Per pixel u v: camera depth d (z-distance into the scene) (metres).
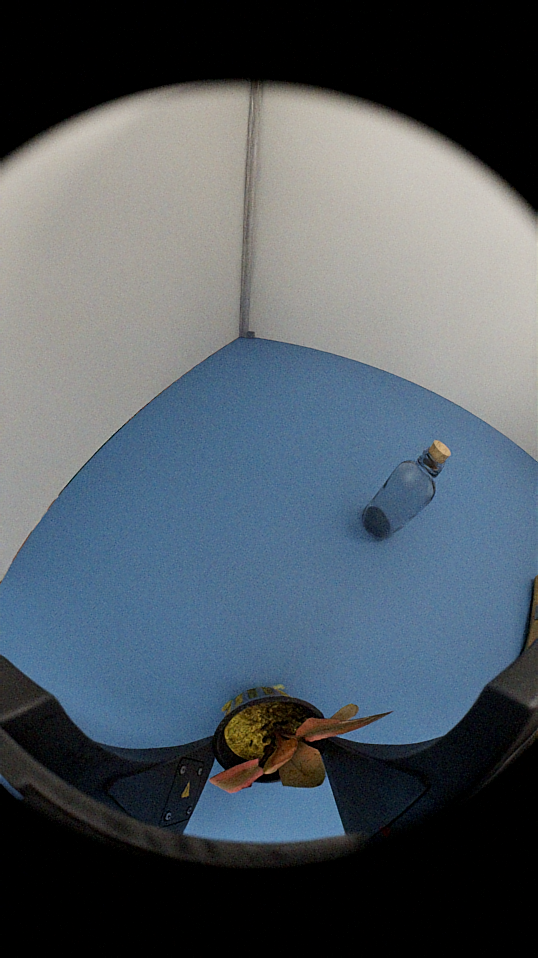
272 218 0.275
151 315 0.231
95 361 0.186
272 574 0.155
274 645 0.121
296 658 0.114
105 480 0.206
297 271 0.369
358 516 0.189
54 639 0.101
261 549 0.168
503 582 0.119
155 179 0.086
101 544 0.161
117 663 0.102
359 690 0.092
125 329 0.204
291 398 0.318
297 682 0.102
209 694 0.096
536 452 0.299
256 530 0.179
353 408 0.315
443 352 0.350
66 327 0.134
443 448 0.106
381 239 0.230
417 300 0.299
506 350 0.225
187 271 0.246
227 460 0.229
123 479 0.208
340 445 0.253
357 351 0.466
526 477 0.246
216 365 0.393
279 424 0.273
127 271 0.159
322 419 0.287
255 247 0.348
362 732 0.067
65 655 0.095
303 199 0.215
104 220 0.090
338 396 0.336
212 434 0.256
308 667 0.109
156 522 0.180
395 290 0.309
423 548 0.164
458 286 0.211
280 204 0.240
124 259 0.145
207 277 0.297
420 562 0.155
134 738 0.064
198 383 0.341
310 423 0.279
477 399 0.368
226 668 0.110
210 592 0.145
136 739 0.064
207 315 0.355
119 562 0.153
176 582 0.148
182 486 0.206
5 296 0.063
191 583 0.148
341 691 0.094
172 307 0.260
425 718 0.058
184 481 0.209
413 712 0.067
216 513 0.188
